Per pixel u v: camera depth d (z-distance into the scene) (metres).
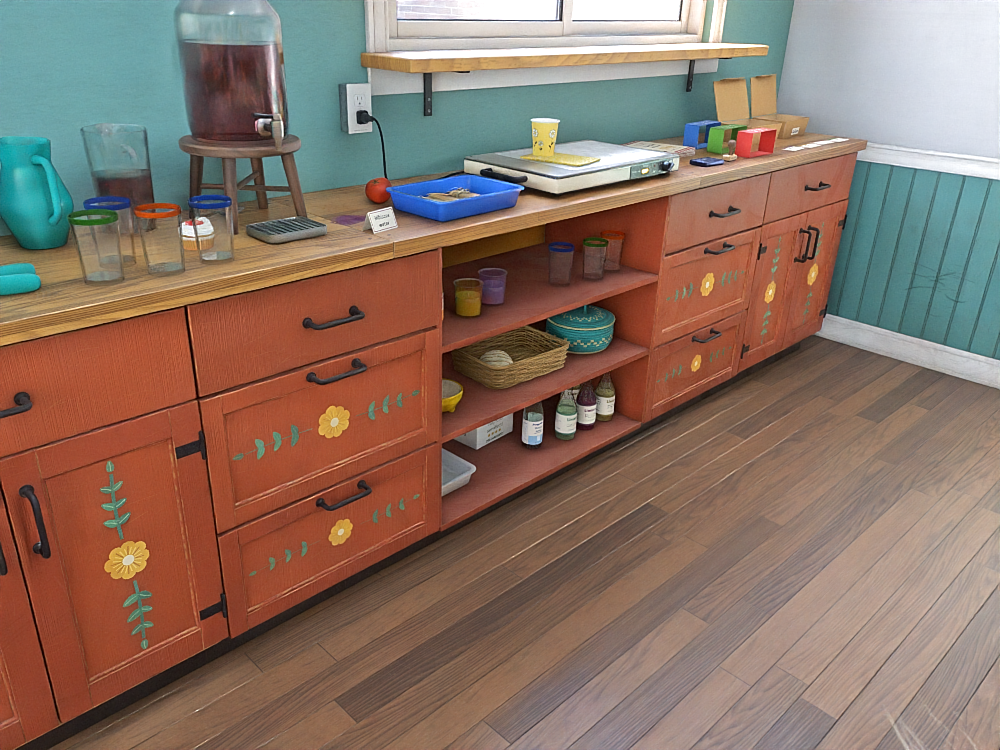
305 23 1.937
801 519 2.384
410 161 2.279
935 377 3.336
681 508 2.415
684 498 2.464
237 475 1.632
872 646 1.922
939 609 2.049
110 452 1.422
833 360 3.465
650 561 2.181
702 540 2.274
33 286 1.336
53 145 1.647
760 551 2.238
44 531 1.341
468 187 2.096
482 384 2.300
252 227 1.703
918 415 3.019
